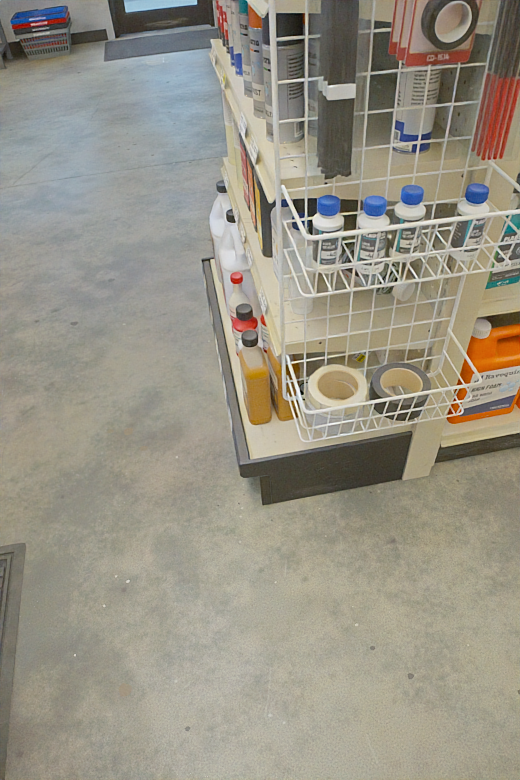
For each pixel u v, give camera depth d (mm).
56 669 1178
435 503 1419
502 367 1255
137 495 1486
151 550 1370
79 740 1078
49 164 3041
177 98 3682
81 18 4810
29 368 1863
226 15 1209
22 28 4439
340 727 1074
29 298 2147
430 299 1115
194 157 2980
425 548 1334
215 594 1283
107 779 1028
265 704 1112
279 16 764
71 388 1784
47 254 2368
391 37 618
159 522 1424
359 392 1008
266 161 858
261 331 1517
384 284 787
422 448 1372
